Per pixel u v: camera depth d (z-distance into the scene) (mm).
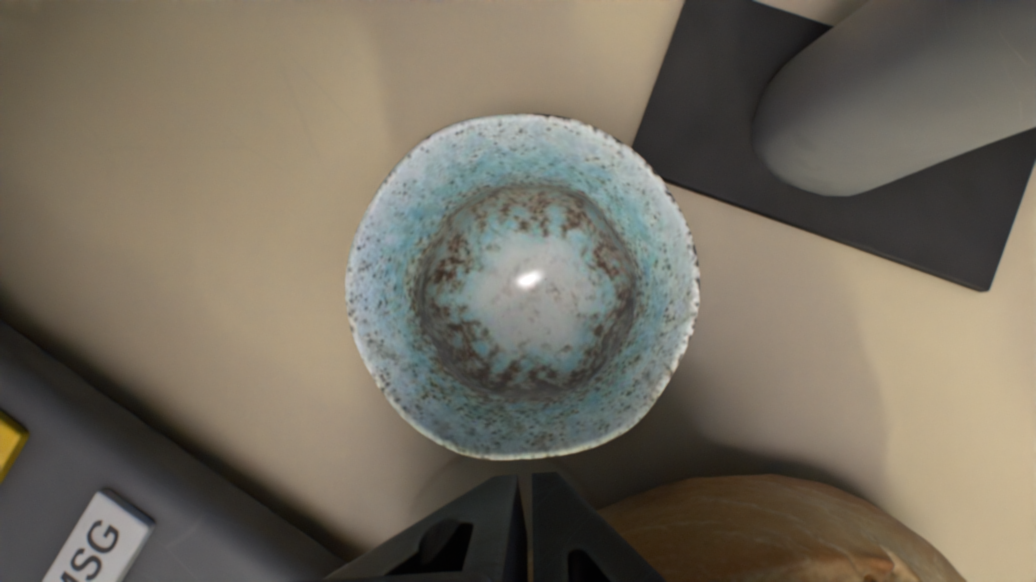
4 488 195
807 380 206
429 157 160
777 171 201
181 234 225
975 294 203
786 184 205
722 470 207
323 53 223
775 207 205
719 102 208
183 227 225
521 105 217
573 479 211
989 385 202
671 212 153
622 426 152
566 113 216
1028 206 203
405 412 156
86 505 193
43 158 230
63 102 230
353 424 218
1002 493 200
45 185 230
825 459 205
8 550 194
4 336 211
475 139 160
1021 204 203
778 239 209
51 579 189
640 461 210
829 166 180
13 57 233
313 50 223
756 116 204
